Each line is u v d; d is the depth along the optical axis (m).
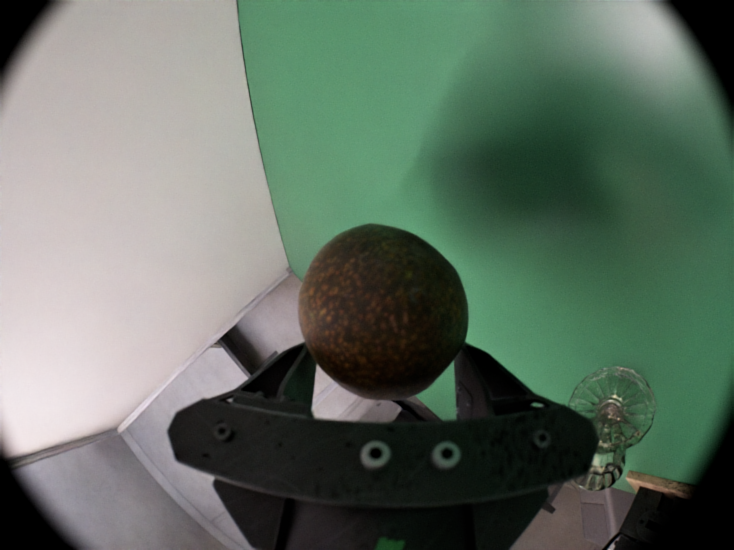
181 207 0.344
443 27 0.096
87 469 0.776
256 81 0.253
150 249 0.343
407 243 0.094
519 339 0.223
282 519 0.056
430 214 0.211
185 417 0.055
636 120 0.060
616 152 0.076
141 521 0.809
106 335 0.357
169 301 0.485
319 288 0.091
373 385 0.086
